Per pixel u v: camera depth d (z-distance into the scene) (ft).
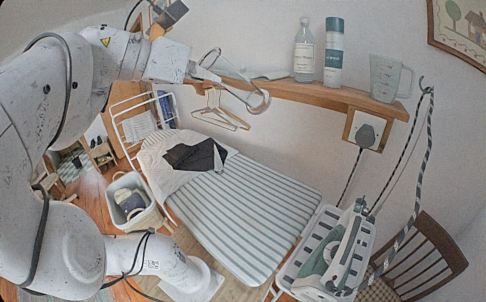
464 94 0.505
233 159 2.236
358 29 1.085
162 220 2.757
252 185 1.799
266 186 1.774
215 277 1.170
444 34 0.423
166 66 0.575
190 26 2.599
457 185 0.777
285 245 1.173
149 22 3.556
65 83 0.190
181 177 1.931
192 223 1.383
